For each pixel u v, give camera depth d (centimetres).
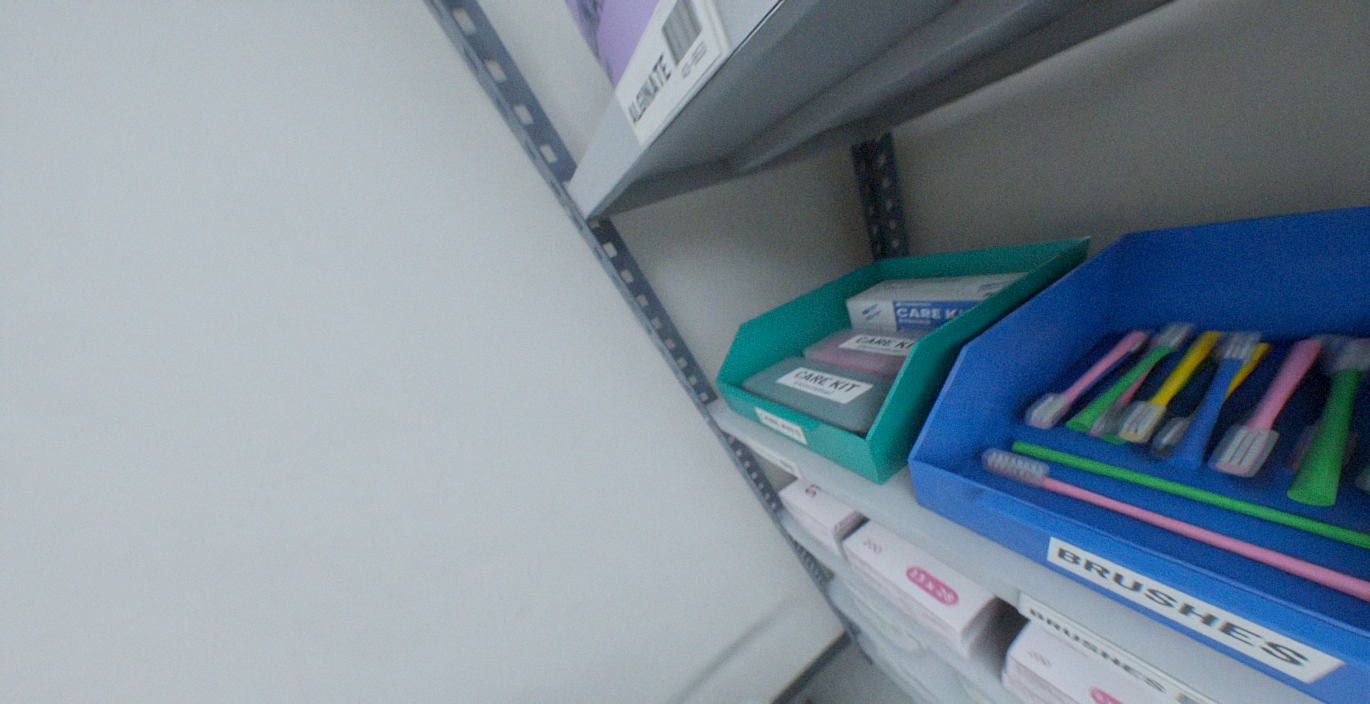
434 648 44.8
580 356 42.7
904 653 66.5
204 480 30.2
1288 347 26.2
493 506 43.1
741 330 41.8
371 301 32.0
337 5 26.1
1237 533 17.1
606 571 54.7
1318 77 25.7
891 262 47.8
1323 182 28.1
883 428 24.5
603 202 26.6
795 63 19.9
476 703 50.4
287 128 26.7
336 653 39.4
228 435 30.1
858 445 25.1
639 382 47.7
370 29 27.2
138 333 26.2
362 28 27.0
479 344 37.2
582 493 48.5
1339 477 17.9
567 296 40.0
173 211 25.3
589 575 53.4
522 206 35.4
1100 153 35.8
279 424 31.5
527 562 47.6
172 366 27.5
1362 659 9.7
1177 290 29.2
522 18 31.2
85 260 24.2
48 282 23.7
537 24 31.8
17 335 23.8
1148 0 26.9
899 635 62.6
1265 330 27.1
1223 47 27.6
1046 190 40.7
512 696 53.1
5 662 27.8
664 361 48.6
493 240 35.0
